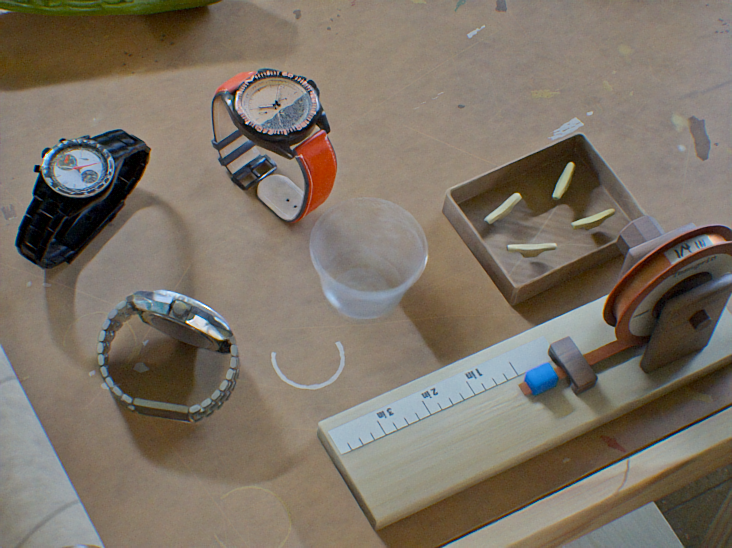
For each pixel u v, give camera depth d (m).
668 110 1.066
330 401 0.940
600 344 0.959
